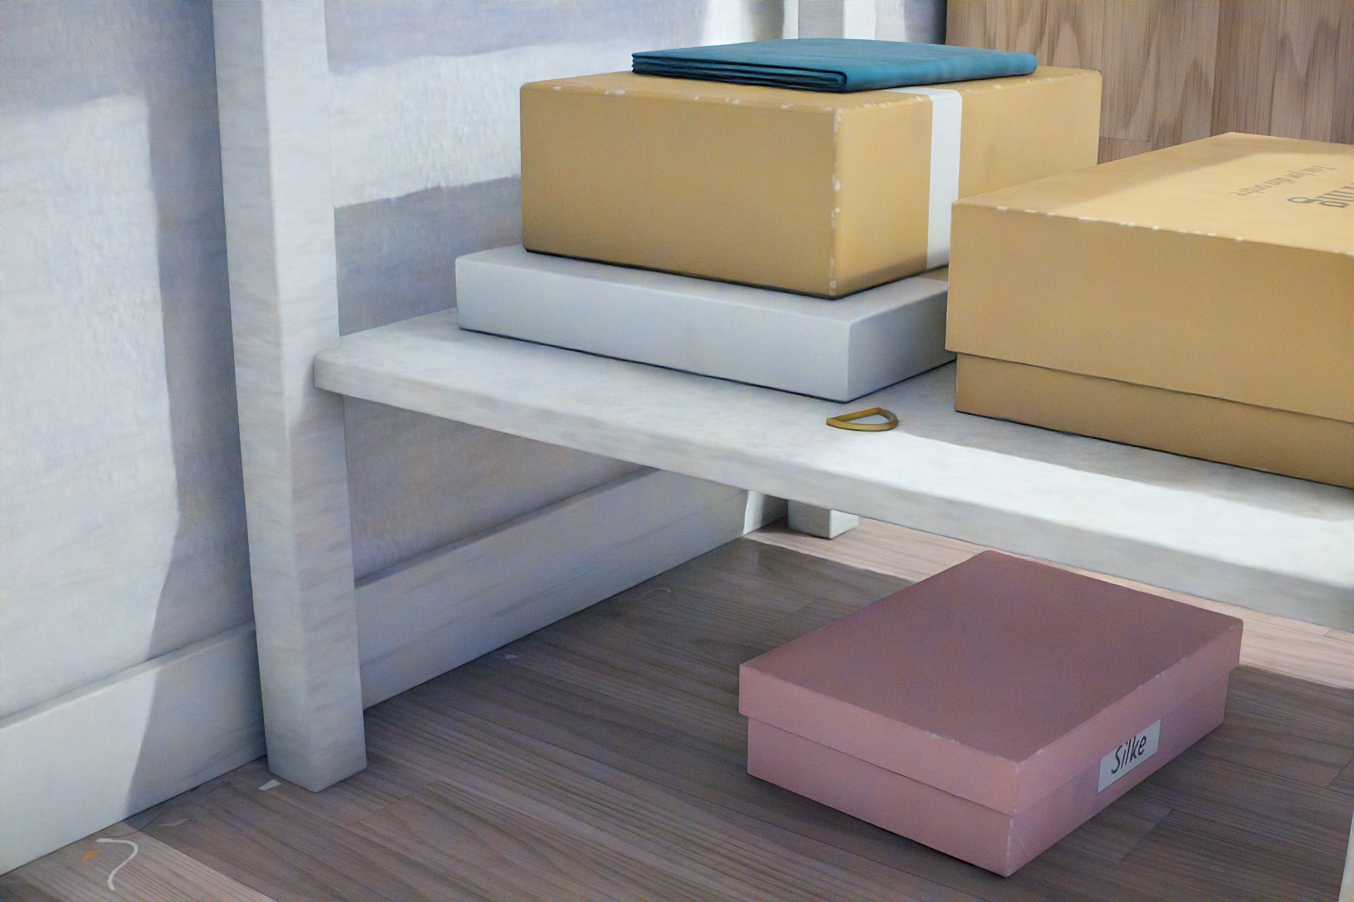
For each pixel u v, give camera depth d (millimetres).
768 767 877
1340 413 616
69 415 783
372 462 941
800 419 708
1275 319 622
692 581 1138
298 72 768
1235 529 586
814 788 859
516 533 1027
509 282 825
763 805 858
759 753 879
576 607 1086
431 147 929
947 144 796
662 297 772
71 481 791
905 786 818
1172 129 1210
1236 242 624
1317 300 611
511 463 1030
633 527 1116
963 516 618
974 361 707
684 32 1076
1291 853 807
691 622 1074
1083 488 626
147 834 826
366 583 942
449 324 865
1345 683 984
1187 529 586
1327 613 544
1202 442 655
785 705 854
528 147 833
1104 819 841
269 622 852
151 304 807
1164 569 575
